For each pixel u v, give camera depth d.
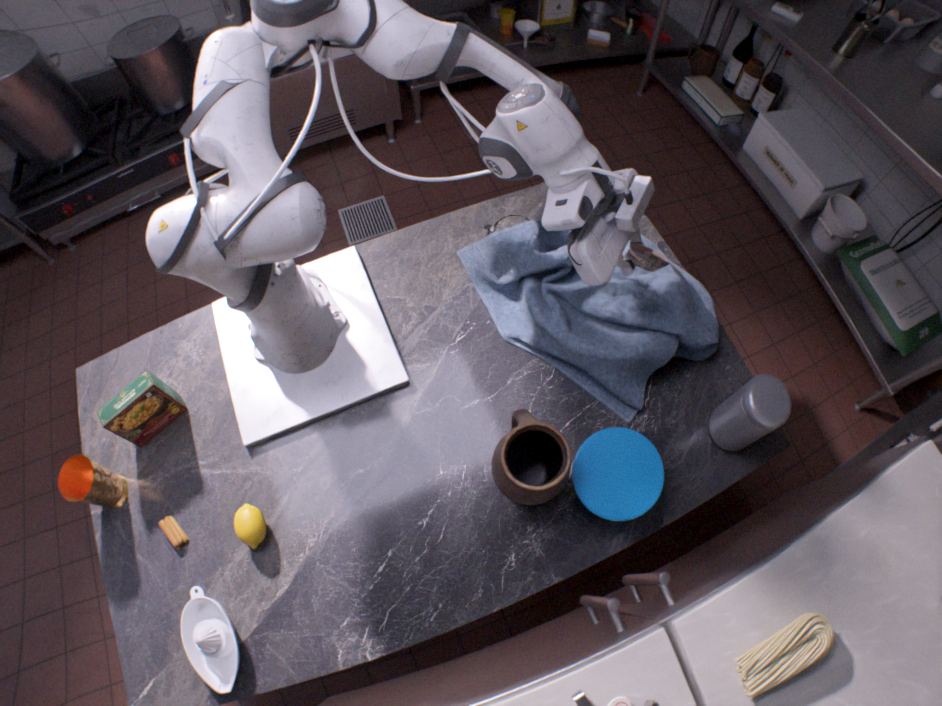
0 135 1.528
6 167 2.025
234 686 0.685
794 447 1.633
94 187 1.743
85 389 0.899
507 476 0.705
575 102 0.702
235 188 0.574
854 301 1.643
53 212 1.731
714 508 1.554
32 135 1.528
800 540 0.701
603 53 2.220
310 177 2.127
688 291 0.911
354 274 0.986
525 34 2.112
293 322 0.786
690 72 2.186
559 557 0.790
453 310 0.973
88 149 1.714
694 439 0.870
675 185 2.127
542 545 0.799
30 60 1.412
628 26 2.188
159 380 0.813
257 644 0.719
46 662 1.295
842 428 1.658
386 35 0.616
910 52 1.338
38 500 1.515
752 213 2.080
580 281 0.873
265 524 0.783
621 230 0.733
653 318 0.844
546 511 0.822
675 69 2.194
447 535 0.805
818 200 1.682
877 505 0.716
